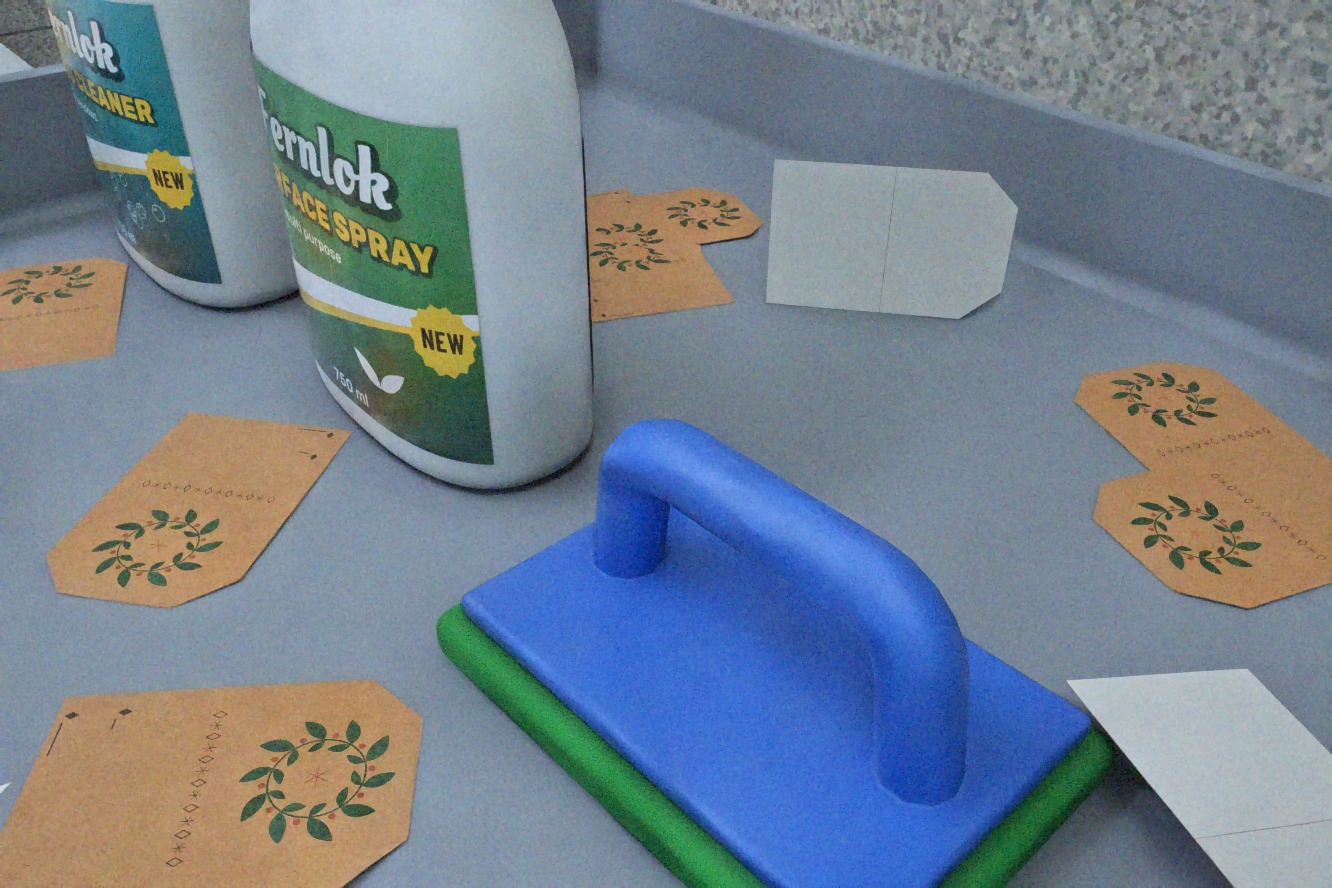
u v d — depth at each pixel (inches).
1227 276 14.16
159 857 8.12
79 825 8.36
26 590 10.48
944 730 7.40
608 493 9.05
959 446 12.39
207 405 13.04
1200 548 10.92
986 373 13.64
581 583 9.52
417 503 11.55
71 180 17.36
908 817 7.62
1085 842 8.29
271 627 10.09
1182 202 14.24
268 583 10.56
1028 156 15.69
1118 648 9.89
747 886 7.47
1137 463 12.14
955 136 16.49
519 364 10.72
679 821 7.87
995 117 15.85
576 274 10.75
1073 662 9.76
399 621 10.15
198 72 12.99
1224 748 8.61
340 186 10.29
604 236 16.67
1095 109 17.36
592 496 11.65
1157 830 8.37
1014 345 14.19
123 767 8.79
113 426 12.68
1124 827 8.39
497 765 8.85
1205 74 15.90
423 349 10.67
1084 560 10.85
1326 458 12.18
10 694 9.44
